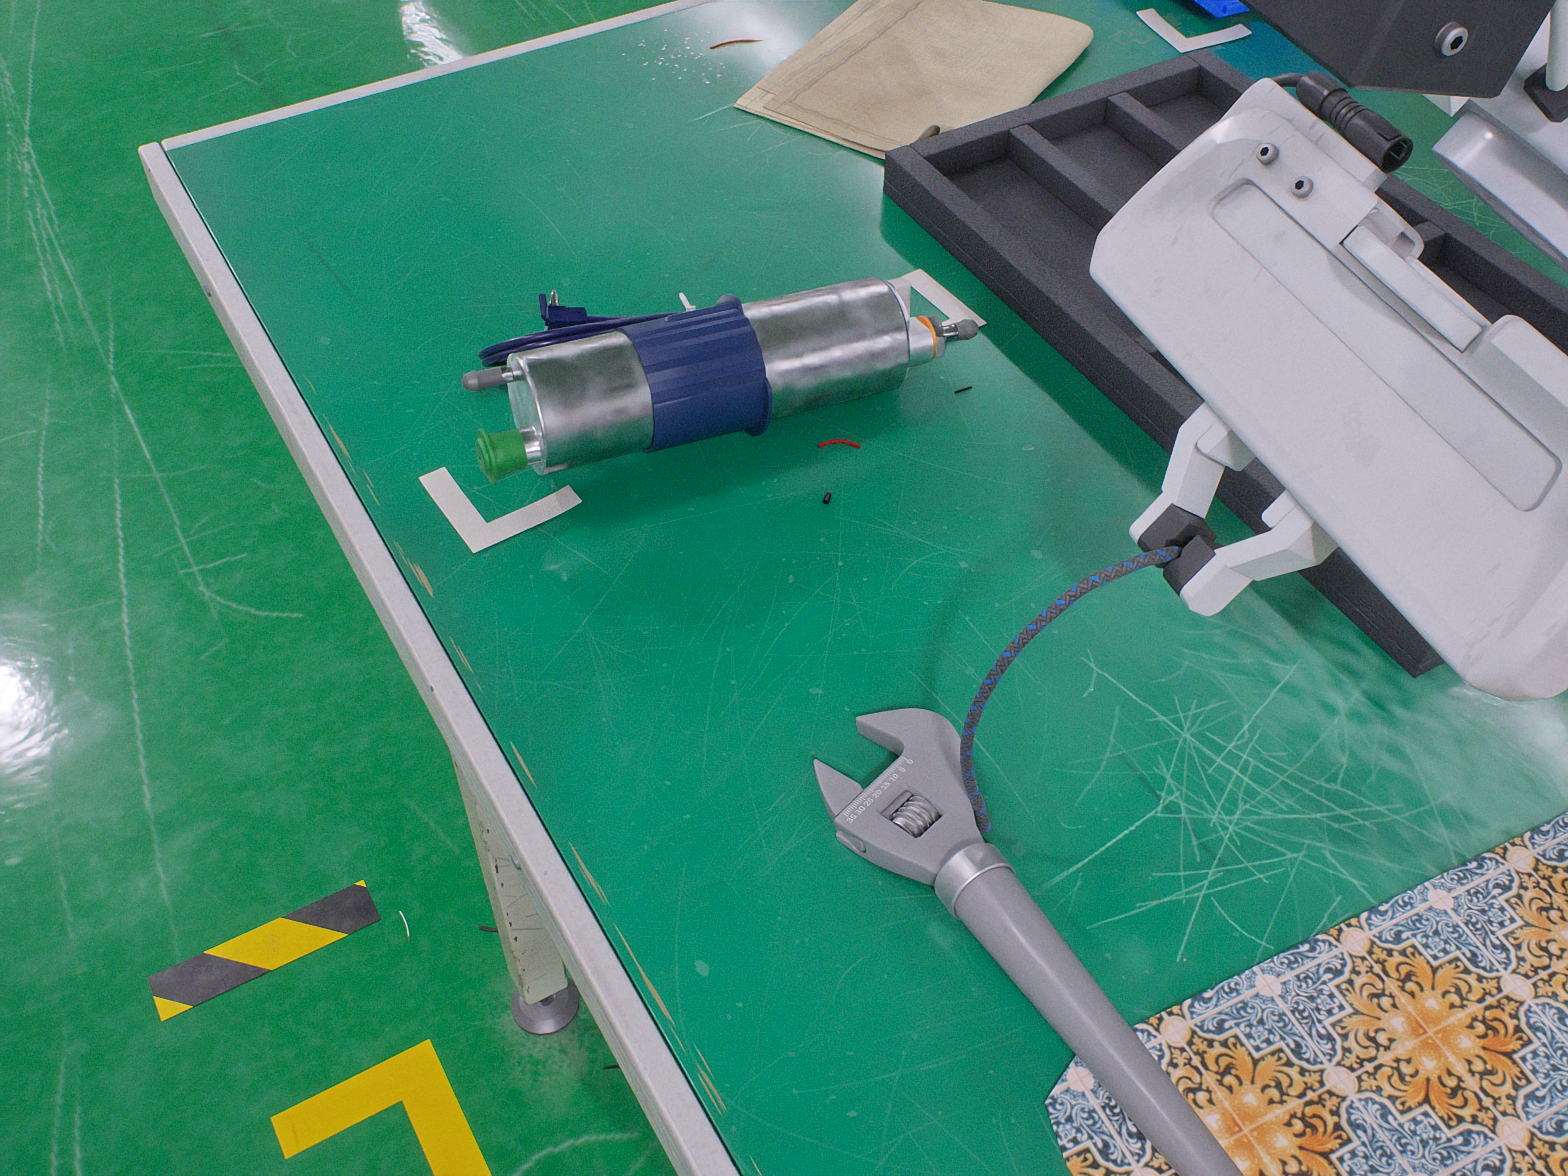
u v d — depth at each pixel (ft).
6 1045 4.374
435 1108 4.254
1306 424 1.438
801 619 1.973
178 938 4.603
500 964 4.550
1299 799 1.791
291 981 4.511
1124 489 2.135
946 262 2.484
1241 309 1.513
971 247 2.434
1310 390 1.443
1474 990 1.623
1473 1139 1.516
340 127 2.745
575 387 1.994
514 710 1.873
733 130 2.744
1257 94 1.607
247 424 6.133
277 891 4.712
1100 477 2.151
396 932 4.620
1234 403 1.496
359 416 2.230
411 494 2.123
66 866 4.768
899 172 2.542
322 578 5.579
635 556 2.046
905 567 2.035
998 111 2.743
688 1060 1.574
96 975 4.521
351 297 2.417
